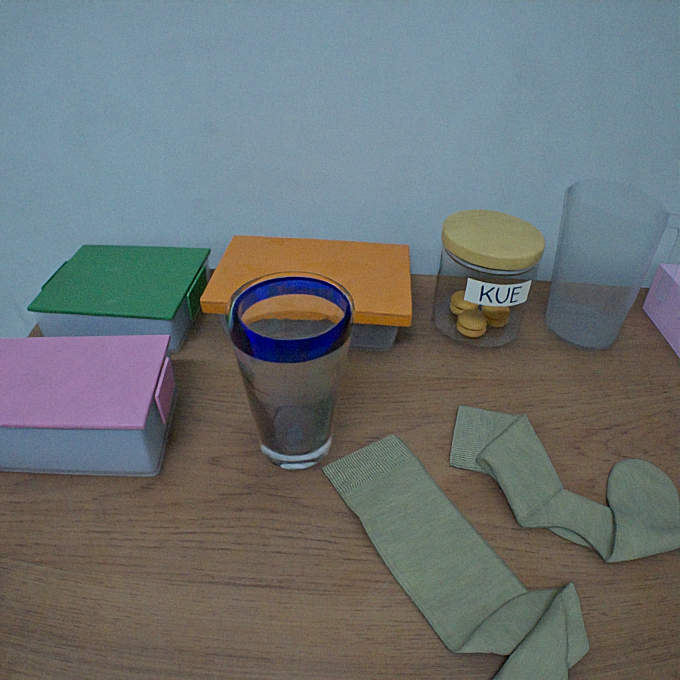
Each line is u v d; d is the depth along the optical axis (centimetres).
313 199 65.3
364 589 35.9
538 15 49.1
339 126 59.1
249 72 55.3
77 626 32.7
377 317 51.4
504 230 53.1
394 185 63.6
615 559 35.8
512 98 55.6
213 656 31.8
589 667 30.2
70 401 40.2
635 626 32.2
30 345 45.6
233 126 59.5
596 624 32.7
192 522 40.0
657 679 28.5
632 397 50.9
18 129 59.2
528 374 53.7
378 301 52.3
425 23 51.0
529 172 61.4
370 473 43.7
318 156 61.6
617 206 63.2
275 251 59.9
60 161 62.2
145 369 43.3
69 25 51.1
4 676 28.9
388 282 55.0
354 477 43.4
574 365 54.8
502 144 59.4
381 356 55.8
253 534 39.3
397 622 33.9
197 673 30.8
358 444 46.5
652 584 34.7
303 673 31.1
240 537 39.1
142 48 53.3
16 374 42.6
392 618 34.1
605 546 37.1
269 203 65.9
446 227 53.1
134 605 34.3
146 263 60.2
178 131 59.9
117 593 35.0
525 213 65.0
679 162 58.2
